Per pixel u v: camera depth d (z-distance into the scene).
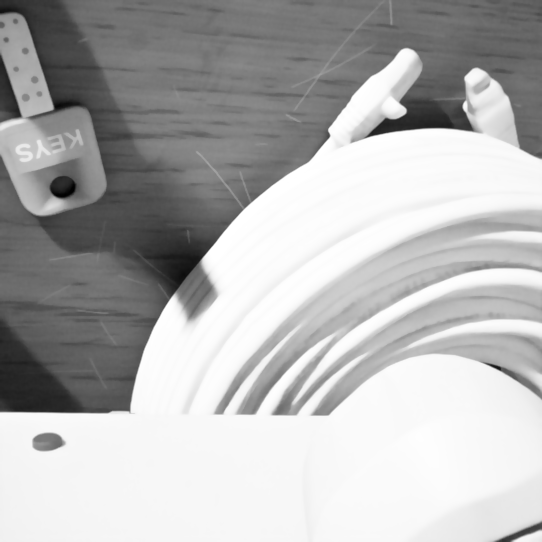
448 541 0.070
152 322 0.272
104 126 0.244
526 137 0.286
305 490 0.086
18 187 0.239
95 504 0.159
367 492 0.073
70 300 0.261
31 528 0.151
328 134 0.265
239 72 0.249
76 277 0.259
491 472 0.070
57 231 0.252
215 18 0.241
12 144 0.234
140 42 0.238
